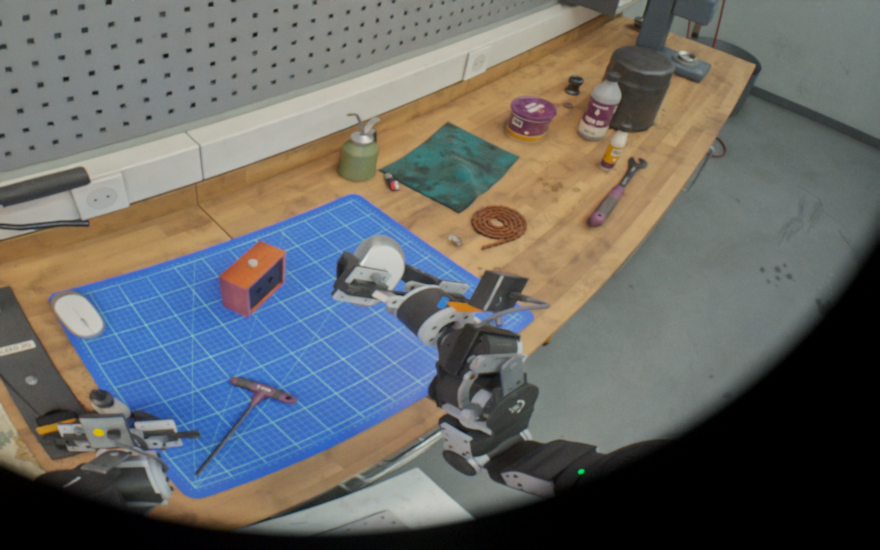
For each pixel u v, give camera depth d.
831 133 2.372
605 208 0.890
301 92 1.032
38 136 0.708
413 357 0.620
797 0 2.603
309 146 1.076
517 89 1.426
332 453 0.448
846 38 2.318
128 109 0.790
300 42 0.957
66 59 0.699
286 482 0.394
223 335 0.652
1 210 0.662
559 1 1.596
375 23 1.060
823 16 2.453
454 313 0.417
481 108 1.330
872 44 2.149
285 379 0.577
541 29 1.460
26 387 0.482
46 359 0.544
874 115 2.133
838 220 1.602
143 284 0.736
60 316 0.635
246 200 0.973
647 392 1.042
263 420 0.500
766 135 2.464
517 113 1.165
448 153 1.131
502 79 1.481
